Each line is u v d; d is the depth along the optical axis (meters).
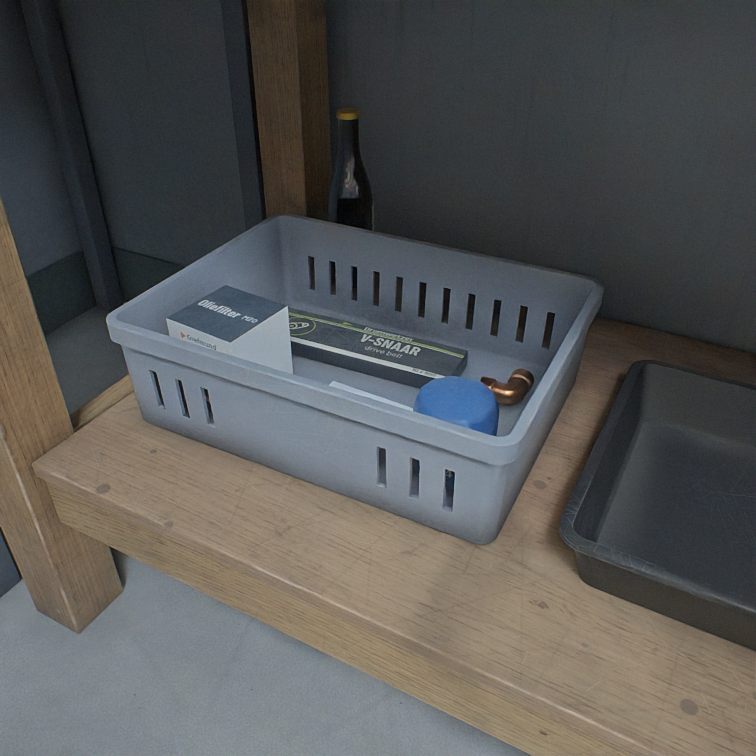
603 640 0.519
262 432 0.642
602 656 0.508
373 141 0.993
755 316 0.866
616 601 0.547
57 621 0.813
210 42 1.038
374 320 0.876
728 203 0.816
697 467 0.668
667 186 0.839
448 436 0.529
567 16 0.798
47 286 1.308
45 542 0.720
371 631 0.539
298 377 0.581
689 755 0.451
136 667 0.772
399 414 0.542
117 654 0.785
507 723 0.529
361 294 0.866
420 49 0.896
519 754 0.697
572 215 0.911
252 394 0.619
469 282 0.790
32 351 0.642
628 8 0.766
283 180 0.968
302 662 0.778
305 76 0.890
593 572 0.540
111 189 1.296
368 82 0.952
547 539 0.598
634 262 0.903
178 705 0.737
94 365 1.252
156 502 0.632
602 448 0.602
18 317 0.619
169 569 0.665
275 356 0.724
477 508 0.566
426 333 0.850
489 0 0.828
